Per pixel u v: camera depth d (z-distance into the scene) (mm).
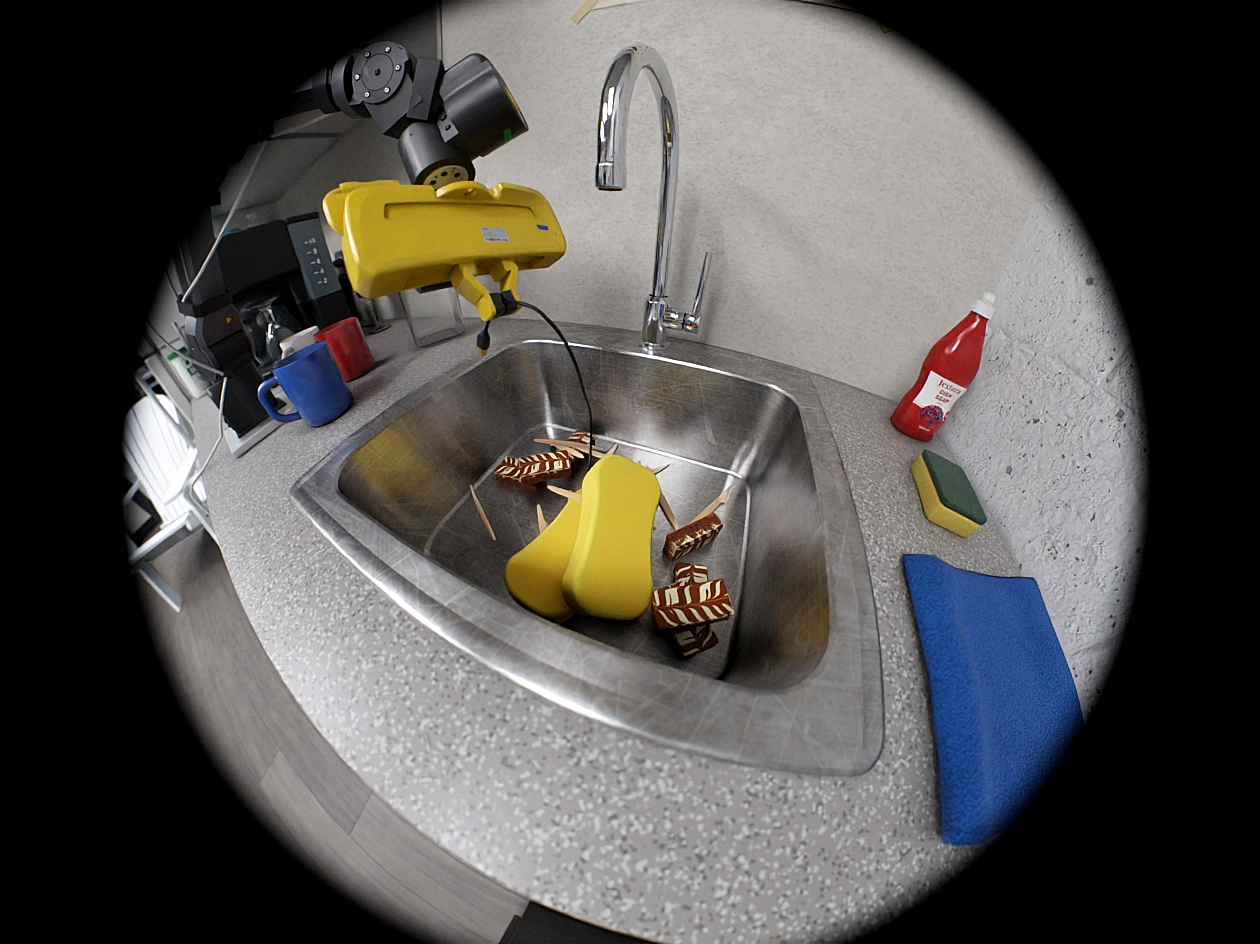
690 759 98
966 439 285
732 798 84
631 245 395
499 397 438
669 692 120
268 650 91
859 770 83
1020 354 187
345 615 123
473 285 173
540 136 288
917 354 338
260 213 363
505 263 193
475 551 346
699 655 276
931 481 218
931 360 256
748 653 240
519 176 342
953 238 207
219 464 192
